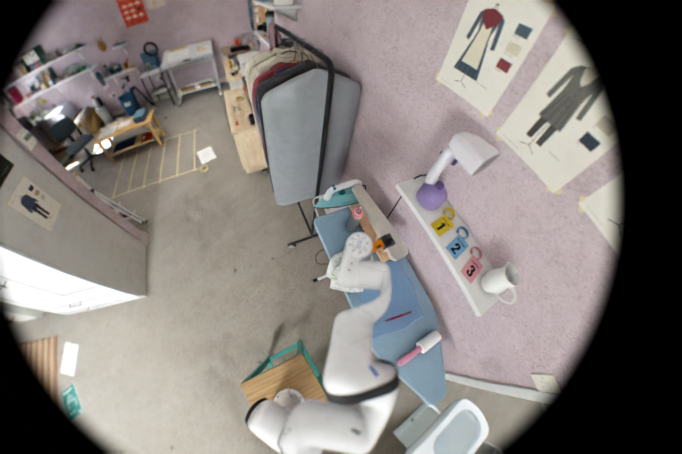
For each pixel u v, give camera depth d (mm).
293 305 1557
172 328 1379
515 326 427
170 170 2368
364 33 742
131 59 2675
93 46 2169
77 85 2455
